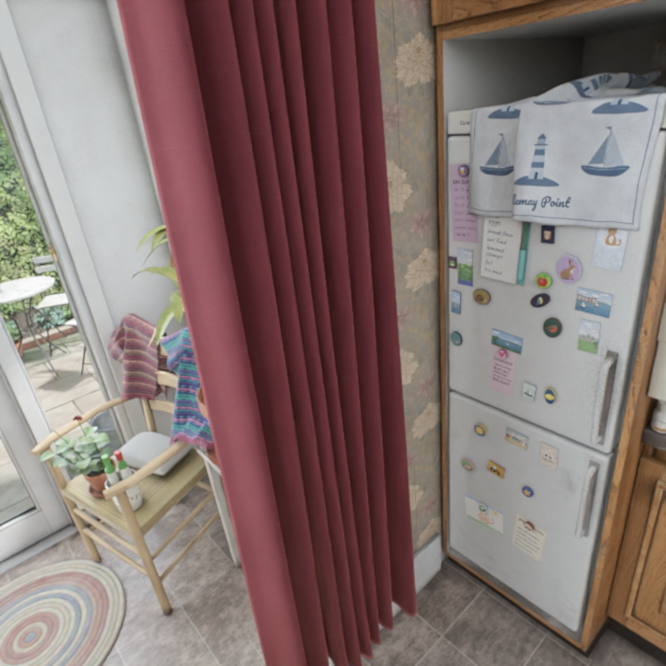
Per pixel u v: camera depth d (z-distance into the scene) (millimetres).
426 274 1414
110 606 1968
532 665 1607
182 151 723
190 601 1958
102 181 2032
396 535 1478
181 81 675
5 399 2065
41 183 1890
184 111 693
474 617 1775
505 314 1305
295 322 936
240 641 1787
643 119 909
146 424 2444
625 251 1020
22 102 1768
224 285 806
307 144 841
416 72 1176
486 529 1687
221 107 749
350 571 1347
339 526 1212
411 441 1599
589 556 1393
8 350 1968
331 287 1021
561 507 1401
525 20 1008
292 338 955
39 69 1790
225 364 881
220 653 1755
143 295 2277
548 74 1501
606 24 1228
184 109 692
